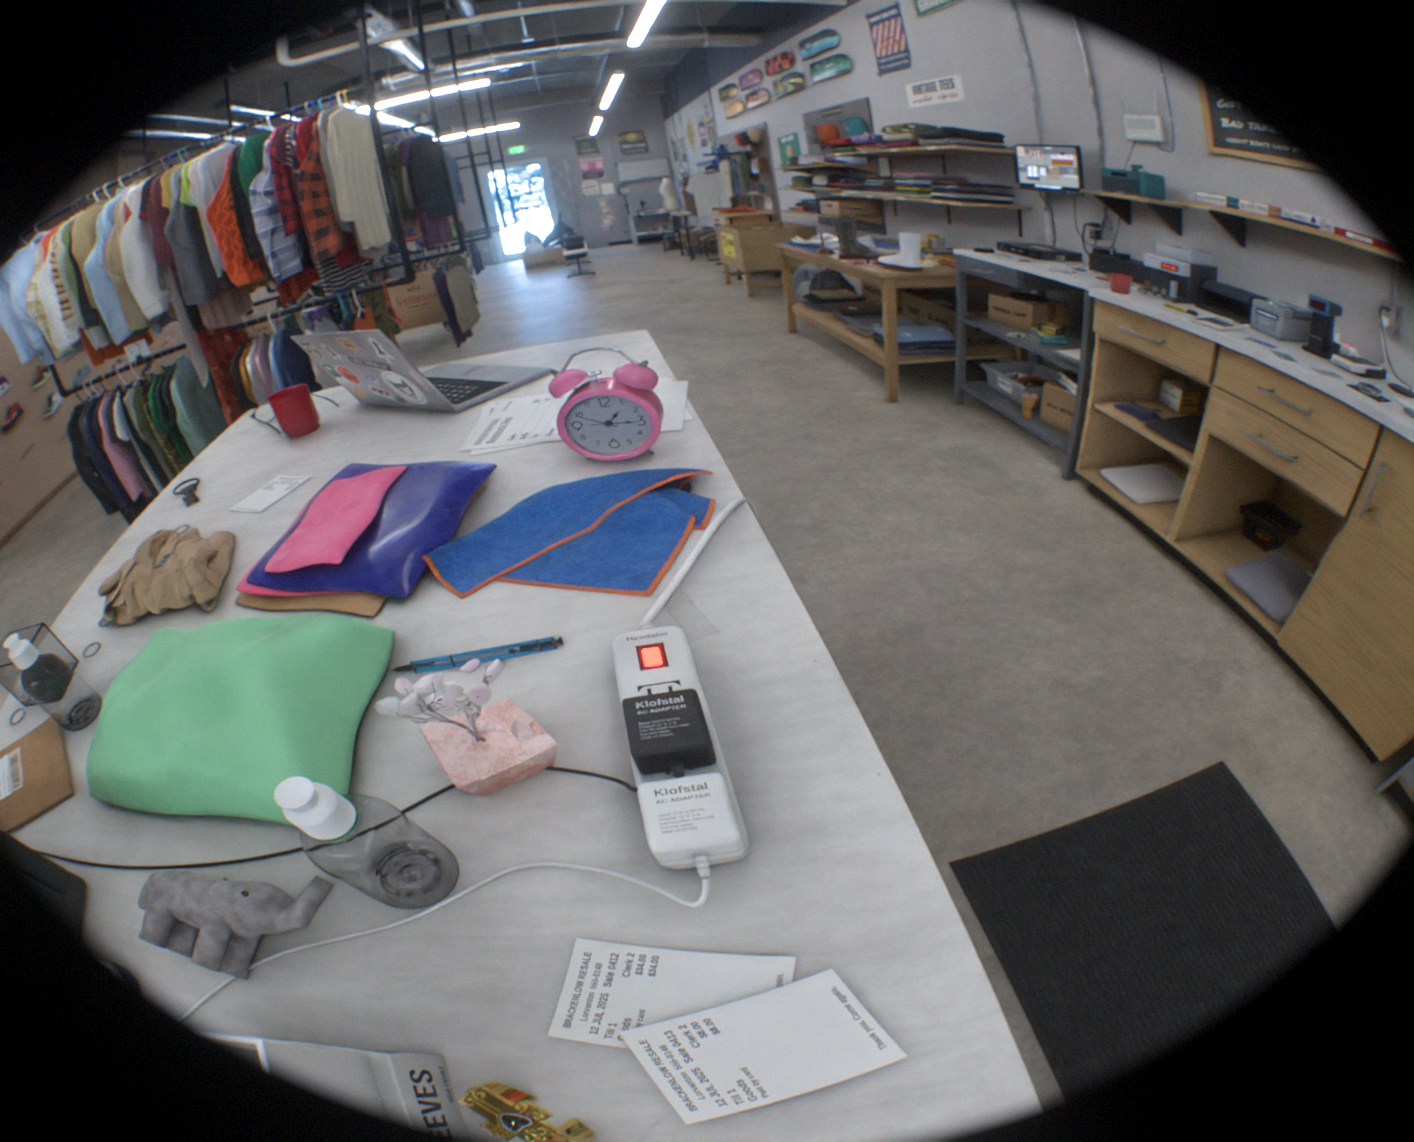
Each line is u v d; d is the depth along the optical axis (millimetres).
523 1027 248
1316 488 1107
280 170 1640
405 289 3545
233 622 488
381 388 1060
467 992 268
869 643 1673
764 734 430
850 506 2244
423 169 2873
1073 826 1114
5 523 3106
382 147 1824
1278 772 1083
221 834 363
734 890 328
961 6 1691
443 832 374
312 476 889
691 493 696
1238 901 833
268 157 1582
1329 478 1058
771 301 5157
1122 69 1272
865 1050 219
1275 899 800
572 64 6209
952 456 2498
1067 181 1888
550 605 572
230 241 1760
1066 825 1121
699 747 356
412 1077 184
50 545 2879
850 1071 208
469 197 9873
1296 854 878
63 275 1595
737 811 345
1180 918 850
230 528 780
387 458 903
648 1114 193
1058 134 1866
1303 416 1085
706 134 7083
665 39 3785
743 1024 244
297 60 2164
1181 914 856
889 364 2862
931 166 2920
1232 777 1111
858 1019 239
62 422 3825
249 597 616
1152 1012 674
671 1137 178
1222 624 1535
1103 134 1636
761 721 440
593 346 1289
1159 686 1396
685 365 3748
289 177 1699
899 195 2819
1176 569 1767
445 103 7409
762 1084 207
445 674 506
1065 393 2261
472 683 495
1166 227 1663
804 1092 198
